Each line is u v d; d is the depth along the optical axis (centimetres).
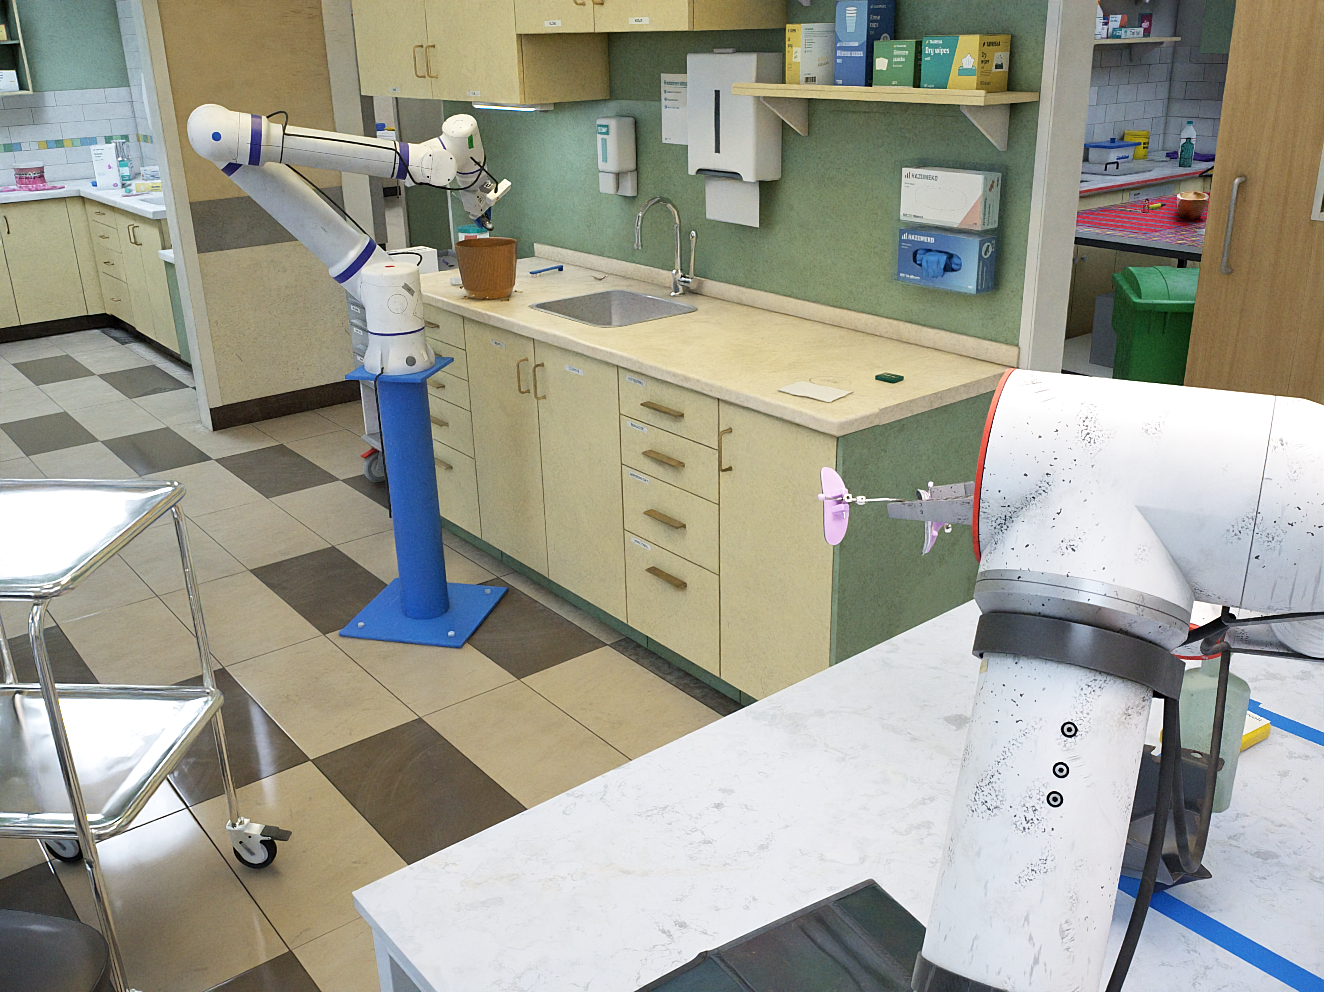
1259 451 60.0
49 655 351.4
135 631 364.5
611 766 292.4
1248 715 134.3
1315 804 122.6
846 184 312.3
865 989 98.4
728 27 303.4
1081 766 61.1
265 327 549.9
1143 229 506.6
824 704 143.1
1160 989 99.8
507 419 364.3
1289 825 119.5
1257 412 61.5
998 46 260.5
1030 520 64.2
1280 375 371.6
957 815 64.4
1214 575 61.8
